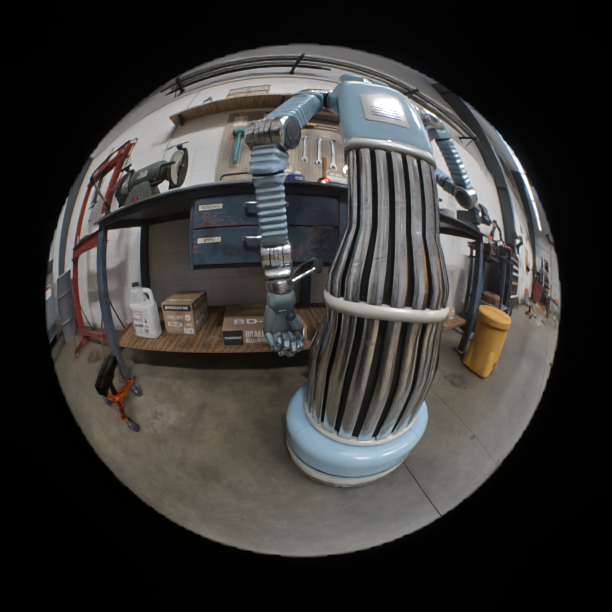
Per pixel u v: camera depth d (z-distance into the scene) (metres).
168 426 0.629
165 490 0.232
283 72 0.932
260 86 0.811
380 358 0.407
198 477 0.417
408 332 0.375
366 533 0.143
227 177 1.251
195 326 1.011
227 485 0.425
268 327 0.537
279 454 0.624
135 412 0.608
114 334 0.747
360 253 0.383
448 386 0.929
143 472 0.253
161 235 1.273
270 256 0.475
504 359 0.984
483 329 0.940
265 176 0.355
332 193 0.776
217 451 0.586
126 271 1.258
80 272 1.012
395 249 0.363
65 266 0.768
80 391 0.343
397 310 0.363
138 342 0.848
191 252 0.737
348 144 0.343
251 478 0.488
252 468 0.538
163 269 1.350
